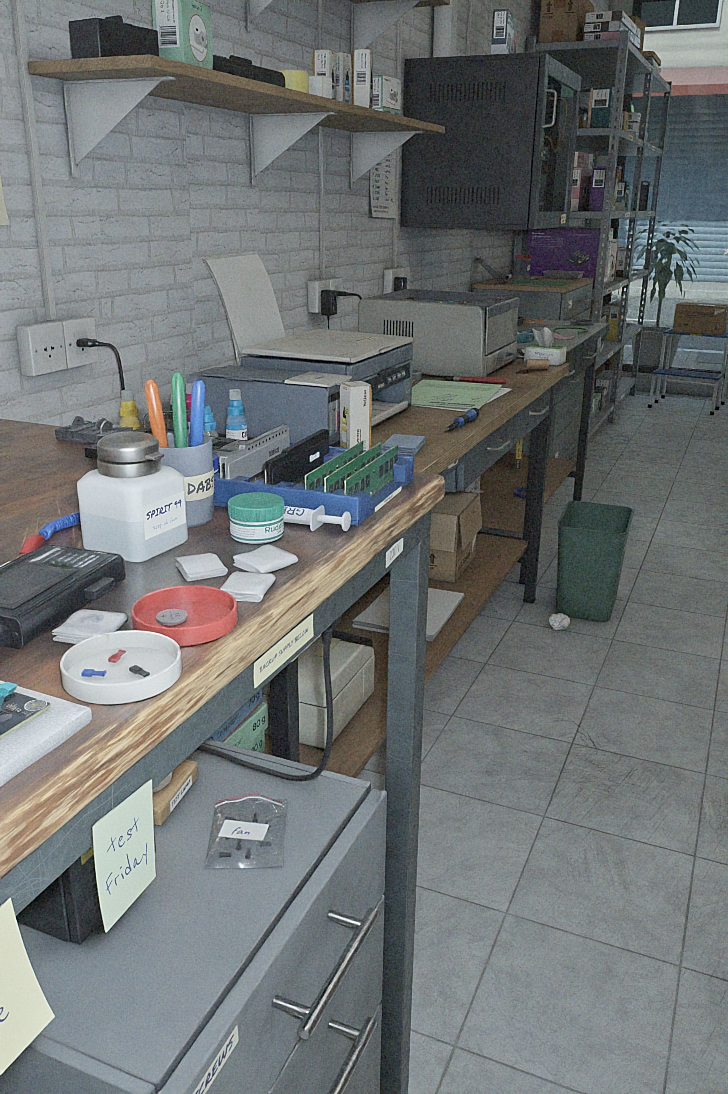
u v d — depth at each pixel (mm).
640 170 4797
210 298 2055
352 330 2798
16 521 757
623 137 4169
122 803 483
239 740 1636
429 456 1656
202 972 742
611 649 2599
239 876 848
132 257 1783
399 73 2807
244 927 789
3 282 1492
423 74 2832
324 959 877
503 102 2766
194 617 582
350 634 2105
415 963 1516
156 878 844
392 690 961
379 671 2048
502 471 3597
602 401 5062
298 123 2051
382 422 1909
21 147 1484
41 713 457
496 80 2754
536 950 1545
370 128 2435
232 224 2093
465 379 2350
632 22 4144
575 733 2183
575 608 2775
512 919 1612
